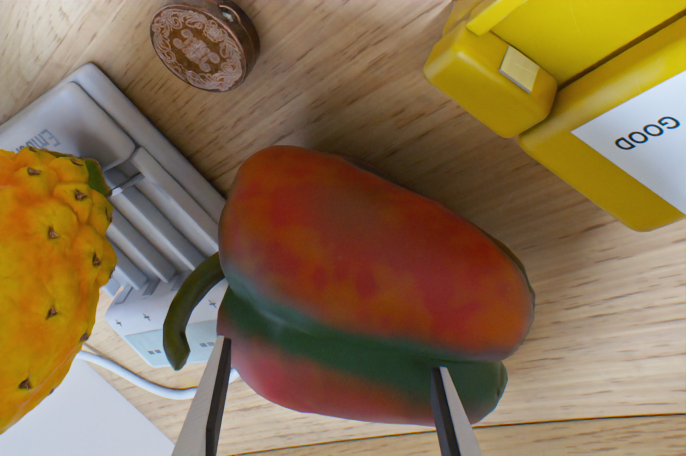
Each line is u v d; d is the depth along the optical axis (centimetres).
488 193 24.5
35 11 30.7
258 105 27.4
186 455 17.2
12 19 31.8
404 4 21.8
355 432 38.1
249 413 42.9
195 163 31.6
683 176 16.8
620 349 25.8
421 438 34.6
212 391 19.1
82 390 50.5
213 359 20.2
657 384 26.0
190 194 30.6
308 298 21.1
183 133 30.7
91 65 30.2
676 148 16.4
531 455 29.4
